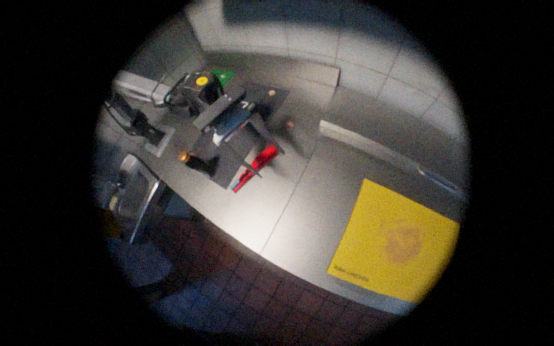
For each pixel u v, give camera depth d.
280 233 0.409
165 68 0.569
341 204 0.413
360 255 0.346
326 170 0.453
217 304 1.056
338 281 0.342
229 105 0.275
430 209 0.350
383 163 0.434
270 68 0.630
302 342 0.860
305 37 0.438
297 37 0.450
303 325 0.924
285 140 0.506
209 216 0.451
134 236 0.474
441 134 0.402
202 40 0.619
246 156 0.503
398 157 0.421
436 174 0.366
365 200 0.393
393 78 0.406
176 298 1.090
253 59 0.617
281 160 0.483
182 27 0.512
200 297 1.087
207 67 0.760
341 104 0.492
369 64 0.415
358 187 0.422
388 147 0.417
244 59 0.637
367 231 0.365
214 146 0.536
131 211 0.591
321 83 0.581
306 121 0.522
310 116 0.528
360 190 0.408
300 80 0.601
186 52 0.619
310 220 0.410
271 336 0.909
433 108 0.391
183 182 0.507
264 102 0.576
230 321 0.988
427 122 0.454
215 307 1.045
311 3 0.313
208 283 1.133
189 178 0.508
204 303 1.064
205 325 0.977
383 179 0.418
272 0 0.342
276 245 0.399
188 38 0.579
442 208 0.351
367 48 0.368
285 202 0.437
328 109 0.491
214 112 0.266
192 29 0.557
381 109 0.467
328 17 0.336
